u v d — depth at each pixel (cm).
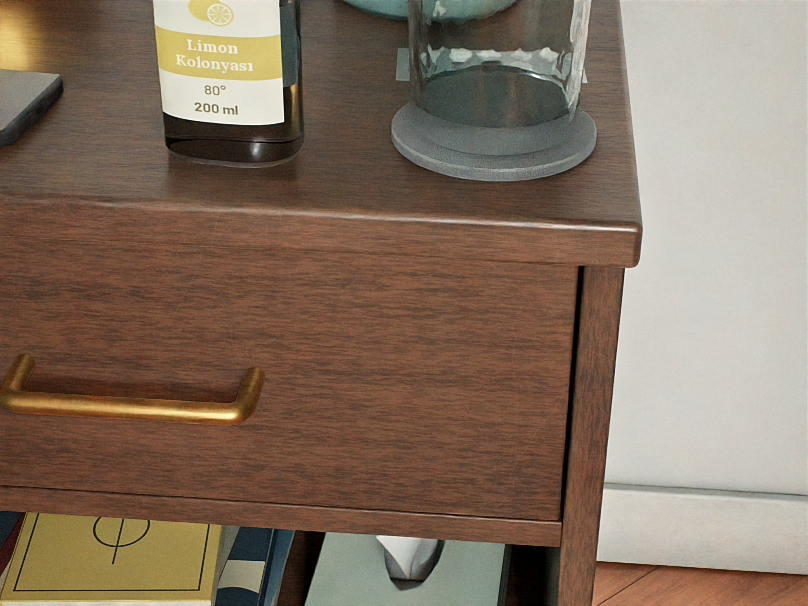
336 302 64.8
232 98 61.3
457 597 86.6
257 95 61.2
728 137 102.7
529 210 60.0
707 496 118.2
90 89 70.6
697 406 115.0
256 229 60.7
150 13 79.7
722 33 98.8
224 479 70.8
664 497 118.5
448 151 63.4
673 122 102.5
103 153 64.5
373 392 67.2
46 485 72.1
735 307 109.9
